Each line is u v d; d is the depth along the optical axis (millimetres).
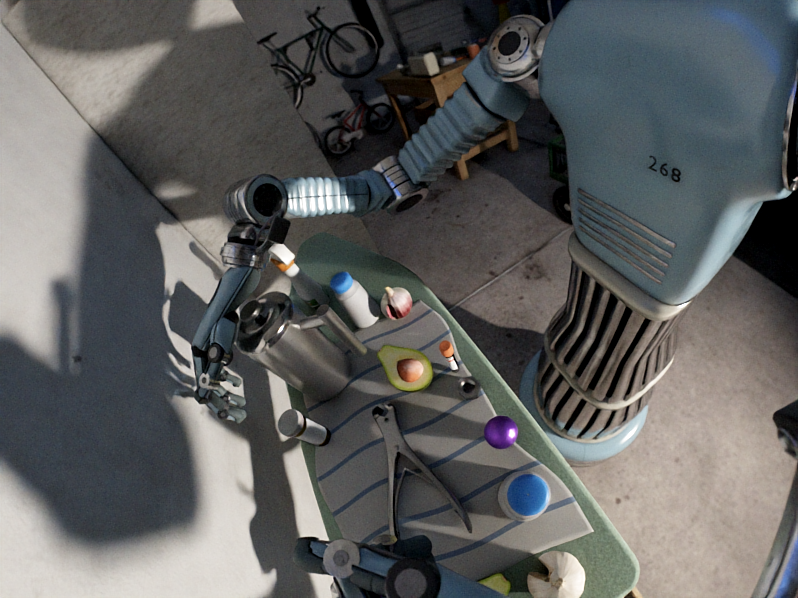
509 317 1410
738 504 547
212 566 272
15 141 264
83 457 218
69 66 371
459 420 390
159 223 626
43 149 321
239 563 310
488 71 330
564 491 281
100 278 372
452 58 1704
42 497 155
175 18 421
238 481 424
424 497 343
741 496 555
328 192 415
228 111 608
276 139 702
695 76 125
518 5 3159
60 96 391
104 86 437
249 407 592
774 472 526
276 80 607
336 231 955
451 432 384
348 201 449
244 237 328
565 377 621
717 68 109
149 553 217
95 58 391
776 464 534
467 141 417
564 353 596
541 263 1515
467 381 406
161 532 247
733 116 116
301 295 603
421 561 97
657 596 525
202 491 345
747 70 93
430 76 1673
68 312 288
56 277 288
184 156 627
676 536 605
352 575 101
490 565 263
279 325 362
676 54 128
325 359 439
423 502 339
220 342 315
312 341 414
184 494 314
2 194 229
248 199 315
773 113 92
